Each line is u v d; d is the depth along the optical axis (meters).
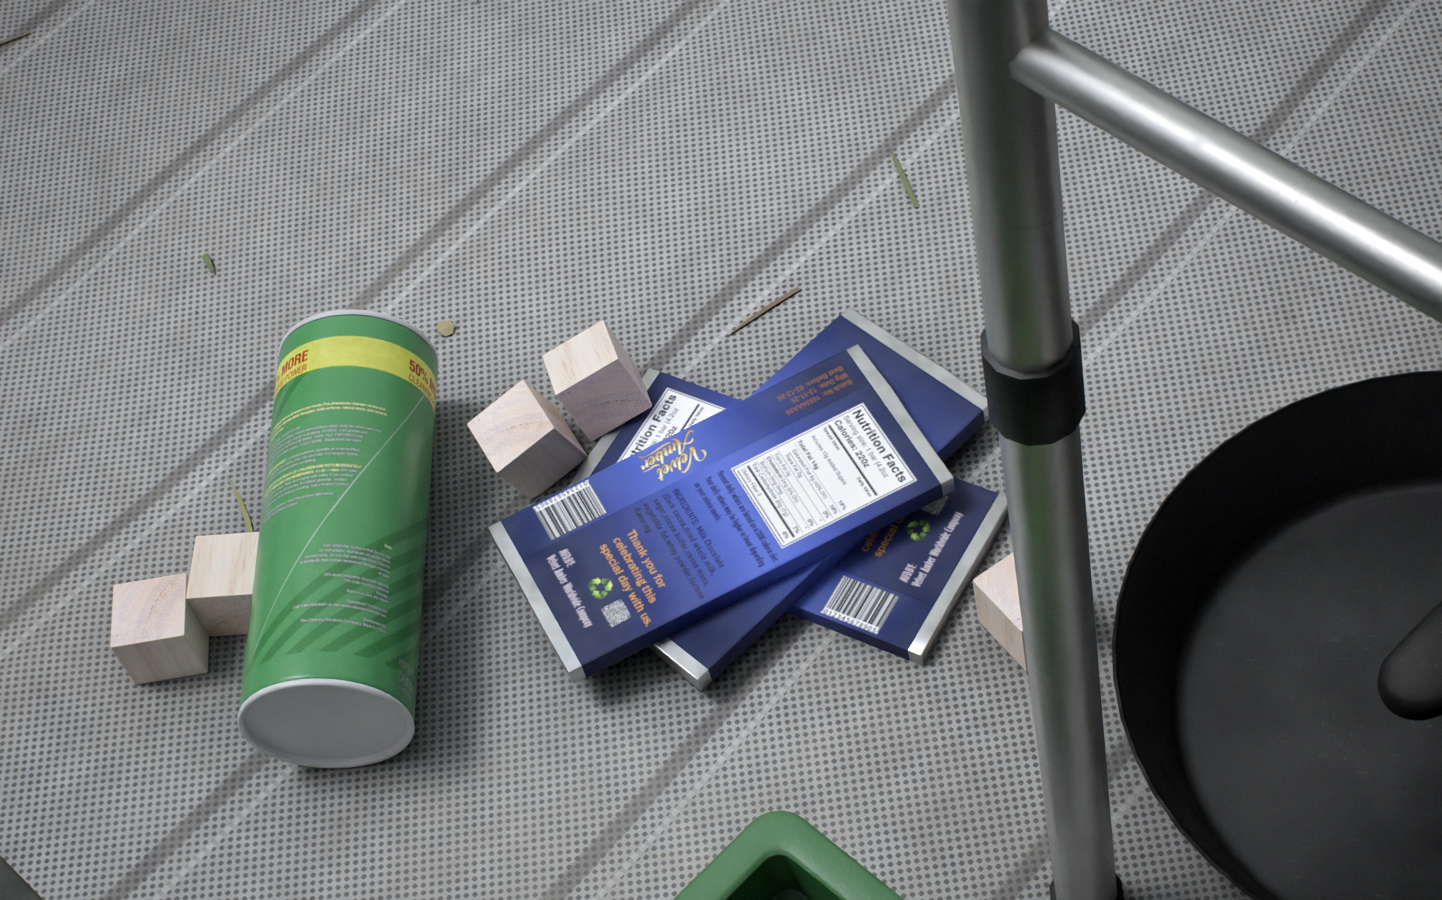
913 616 1.010
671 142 1.182
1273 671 0.979
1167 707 0.970
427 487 1.052
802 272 1.128
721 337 1.114
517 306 1.142
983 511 1.033
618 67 1.216
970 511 1.034
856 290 1.117
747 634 1.007
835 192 1.151
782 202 1.152
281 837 1.007
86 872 1.012
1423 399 0.996
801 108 1.182
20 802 1.036
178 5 1.287
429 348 1.083
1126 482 1.039
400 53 1.244
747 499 1.032
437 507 1.086
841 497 1.025
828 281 1.122
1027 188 0.599
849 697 1.003
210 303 1.171
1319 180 0.529
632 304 1.132
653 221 1.158
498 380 1.120
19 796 1.037
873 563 1.027
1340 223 0.522
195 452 1.123
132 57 1.271
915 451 1.032
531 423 1.061
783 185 1.158
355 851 0.998
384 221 1.184
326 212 1.192
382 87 1.233
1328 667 0.976
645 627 1.005
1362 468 1.011
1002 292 0.633
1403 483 1.015
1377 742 0.955
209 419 1.133
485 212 1.177
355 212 1.189
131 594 1.048
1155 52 1.168
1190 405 1.055
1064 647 0.767
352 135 1.218
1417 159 1.108
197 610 1.050
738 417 1.056
